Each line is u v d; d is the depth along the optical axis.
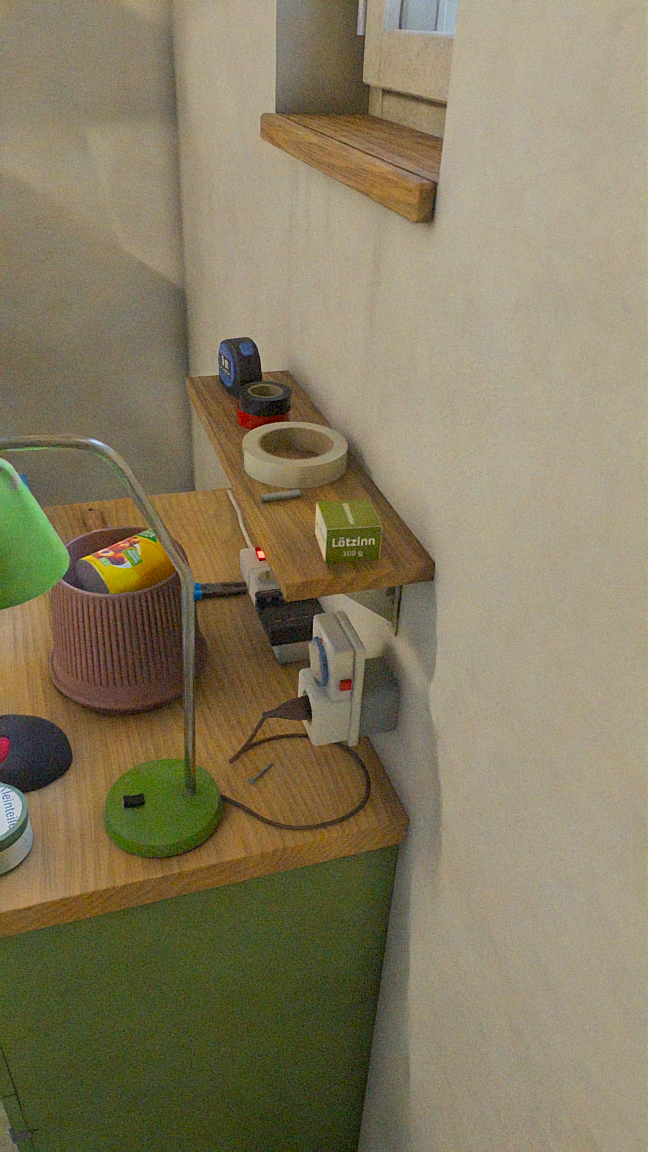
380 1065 1.187
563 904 0.629
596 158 0.479
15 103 1.616
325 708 0.881
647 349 0.459
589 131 0.481
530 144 0.539
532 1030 0.708
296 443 0.951
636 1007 0.555
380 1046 1.173
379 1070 1.195
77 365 1.917
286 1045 1.143
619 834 0.547
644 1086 0.558
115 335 1.906
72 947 0.898
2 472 0.655
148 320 1.911
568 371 0.532
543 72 0.515
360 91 1.075
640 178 0.446
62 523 1.419
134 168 1.737
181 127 1.677
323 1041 1.167
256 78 1.119
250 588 1.259
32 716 0.981
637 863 0.532
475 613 0.705
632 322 0.468
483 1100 0.834
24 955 0.881
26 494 0.674
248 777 0.970
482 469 0.659
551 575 0.583
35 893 0.833
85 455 2.037
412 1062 1.041
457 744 0.778
